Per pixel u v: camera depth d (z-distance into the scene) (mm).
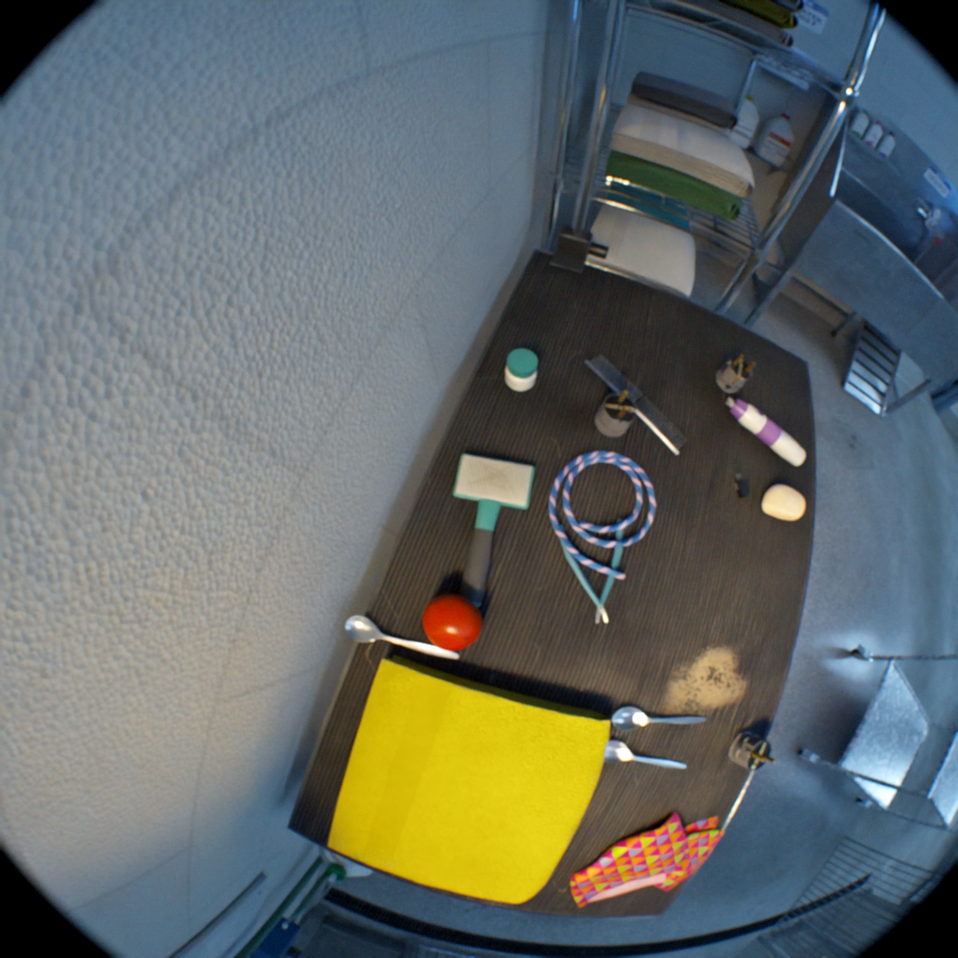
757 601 395
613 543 414
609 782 329
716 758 326
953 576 1021
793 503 409
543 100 378
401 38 117
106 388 89
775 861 657
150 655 134
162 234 85
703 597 402
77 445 82
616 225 743
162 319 105
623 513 441
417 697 336
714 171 405
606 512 441
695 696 360
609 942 598
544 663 385
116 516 108
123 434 104
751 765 283
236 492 190
